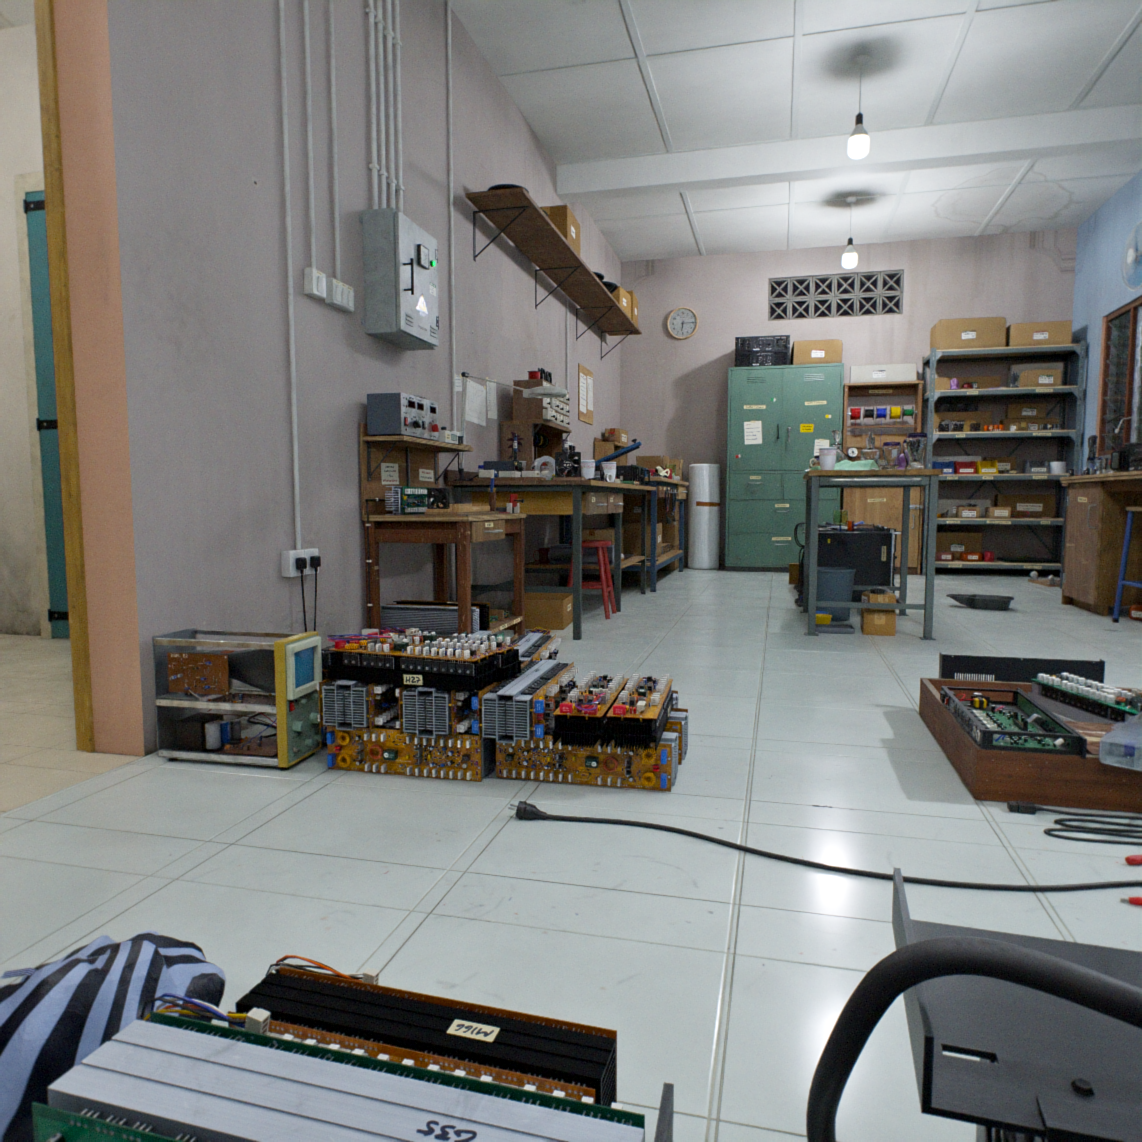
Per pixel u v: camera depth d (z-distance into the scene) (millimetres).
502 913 1356
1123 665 3392
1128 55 4507
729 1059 1001
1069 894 1420
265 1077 638
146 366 2170
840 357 7543
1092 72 4685
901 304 7799
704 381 8284
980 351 7208
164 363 2233
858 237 7619
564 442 4839
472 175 4386
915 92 4914
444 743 1993
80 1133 601
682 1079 967
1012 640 4000
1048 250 7426
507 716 1911
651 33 4291
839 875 1493
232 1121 593
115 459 2132
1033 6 4048
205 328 2388
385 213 3227
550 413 4872
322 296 2922
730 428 7783
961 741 2015
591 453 7281
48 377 3926
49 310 3890
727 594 5975
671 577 7304
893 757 2178
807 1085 957
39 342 3920
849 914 1352
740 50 4454
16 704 2754
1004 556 7741
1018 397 7577
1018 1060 298
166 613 2260
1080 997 276
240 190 2527
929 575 4000
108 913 1357
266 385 2676
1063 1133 261
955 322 7251
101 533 2164
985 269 7566
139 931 1300
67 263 2116
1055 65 4610
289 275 2759
